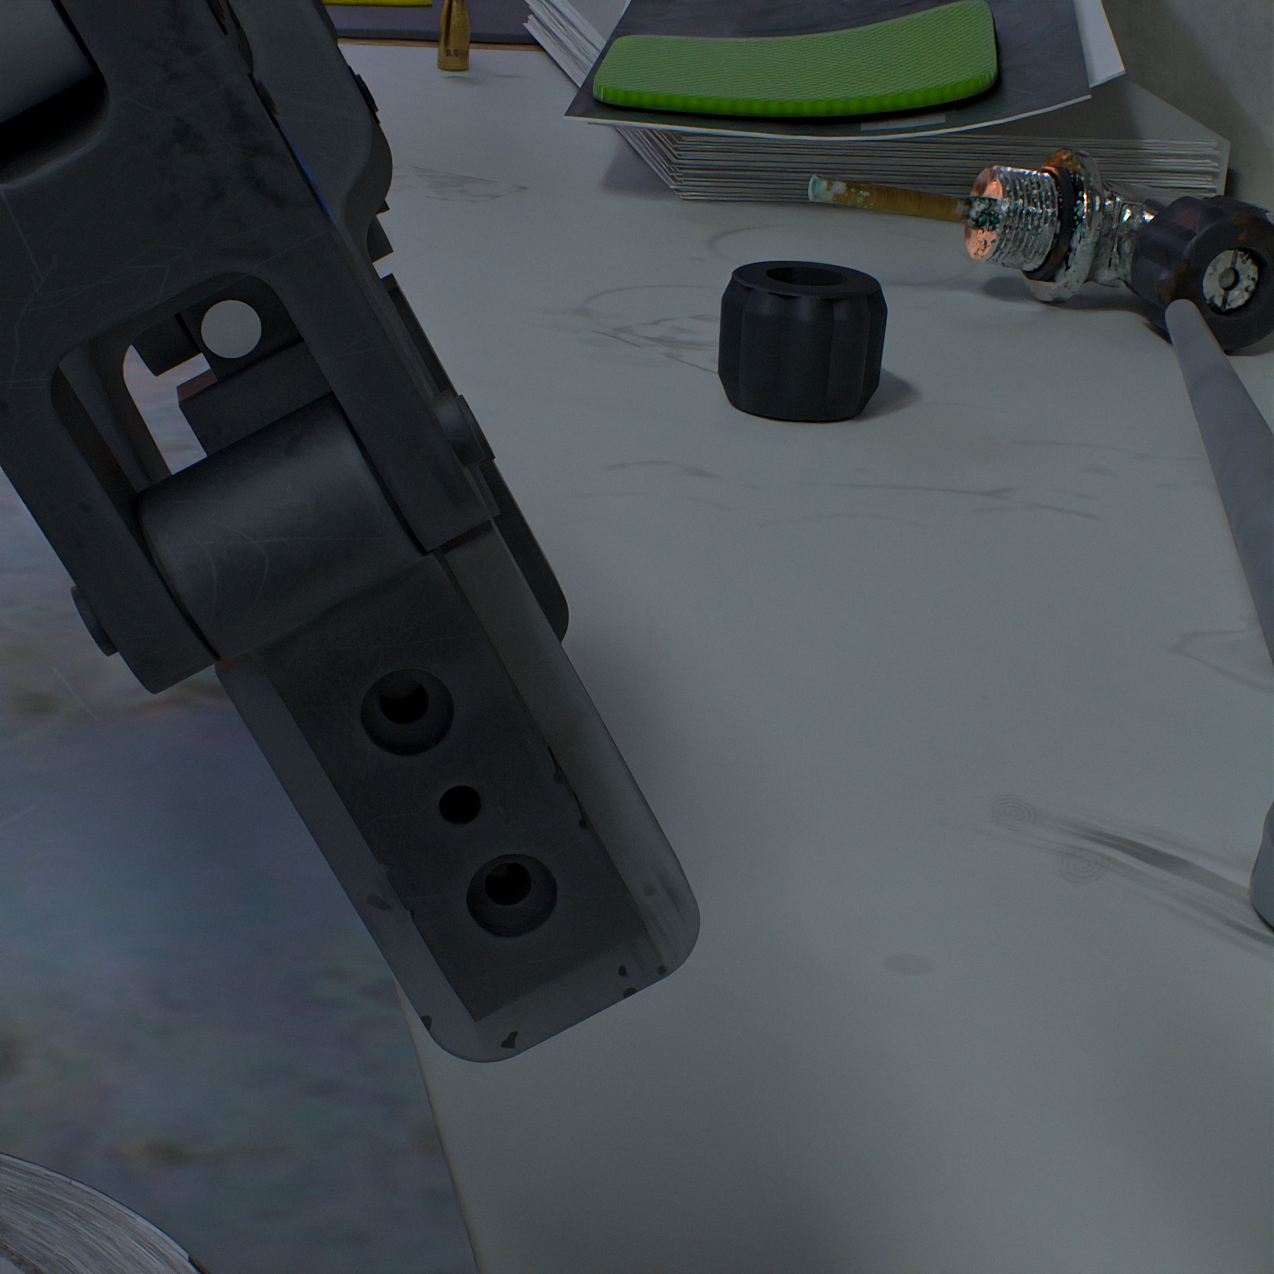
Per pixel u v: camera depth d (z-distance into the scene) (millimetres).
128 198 198
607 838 249
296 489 211
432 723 238
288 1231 413
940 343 867
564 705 244
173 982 477
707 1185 434
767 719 597
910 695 614
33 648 603
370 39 1250
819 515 717
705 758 577
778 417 784
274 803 542
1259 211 867
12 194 197
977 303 913
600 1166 437
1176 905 531
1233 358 873
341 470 211
